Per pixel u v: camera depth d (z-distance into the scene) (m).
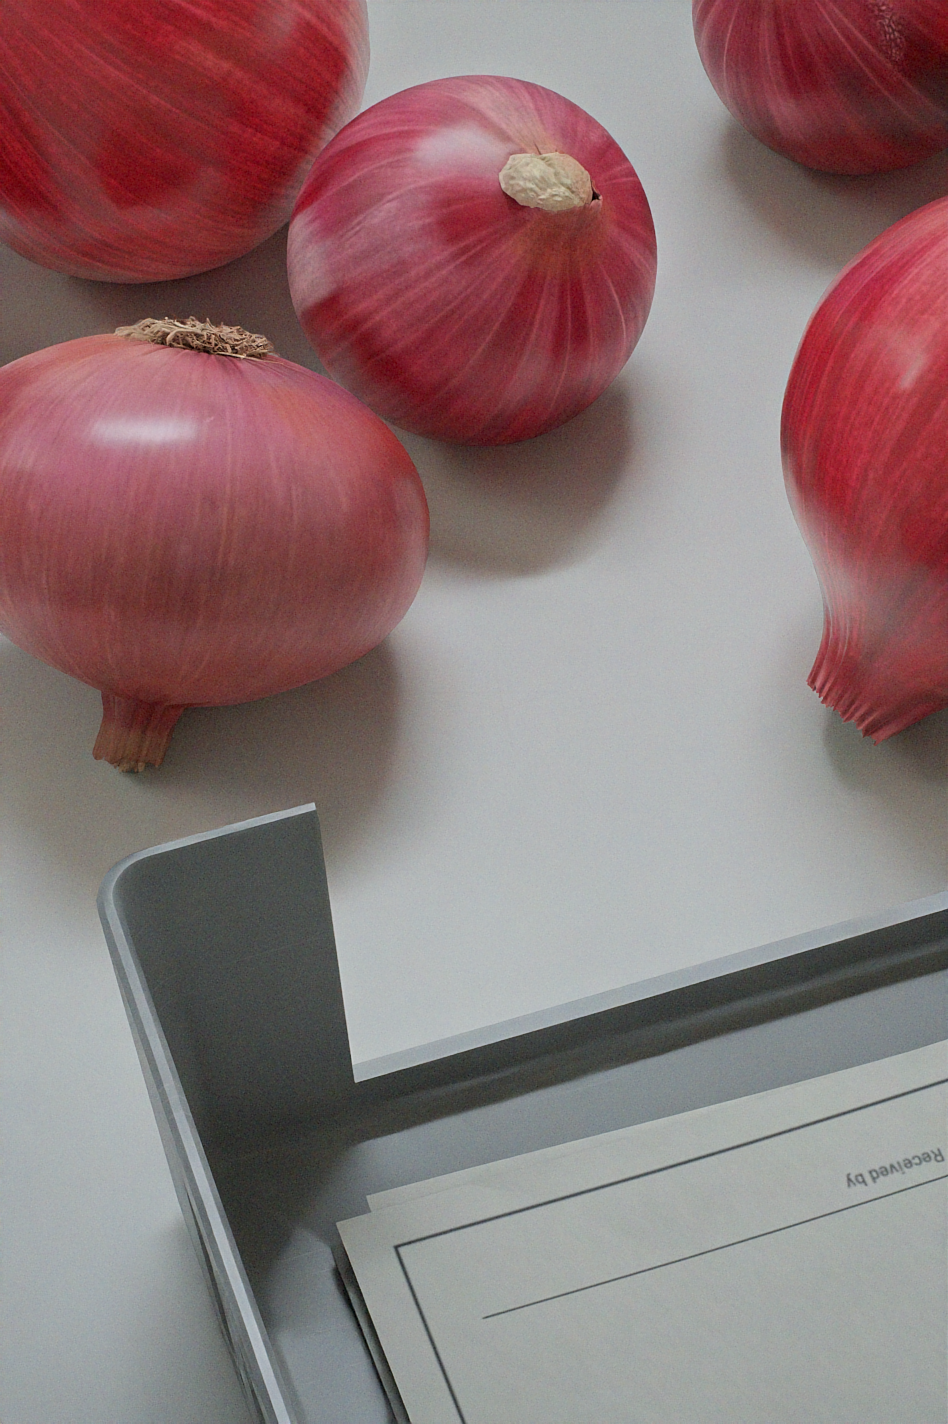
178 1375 0.495
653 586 0.585
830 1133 0.505
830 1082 0.511
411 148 0.574
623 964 0.537
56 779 0.565
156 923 0.476
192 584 0.524
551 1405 0.478
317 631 0.535
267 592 0.527
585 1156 0.504
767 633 0.577
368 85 0.670
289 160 0.601
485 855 0.551
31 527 0.526
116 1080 0.527
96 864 0.553
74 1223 0.512
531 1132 0.513
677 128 0.658
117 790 0.563
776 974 0.523
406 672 0.576
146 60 0.583
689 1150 0.504
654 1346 0.484
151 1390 0.493
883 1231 0.494
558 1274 0.492
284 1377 0.489
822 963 0.524
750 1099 0.511
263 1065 0.502
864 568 0.530
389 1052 0.528
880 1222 0.495
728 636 0.577
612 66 0.670
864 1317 0.485
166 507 0.522
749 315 0.625
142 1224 0.511
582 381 0.585
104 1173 0.517
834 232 0.638
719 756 0.561
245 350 0.547
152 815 0.559
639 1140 0.506
